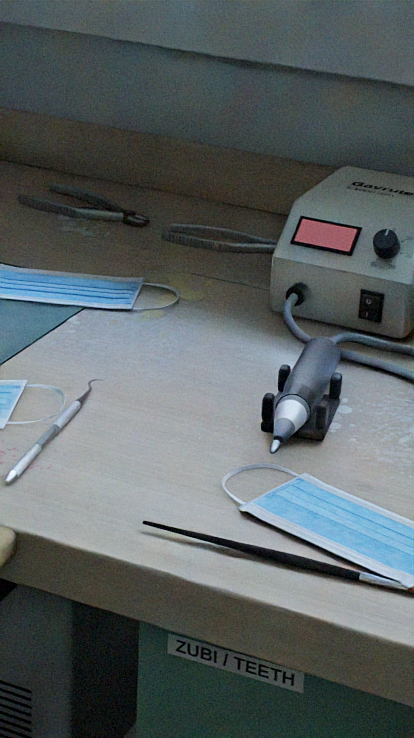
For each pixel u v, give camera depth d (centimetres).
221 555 89.0
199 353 114.5
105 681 151.5
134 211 139.9
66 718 145.7
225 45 136.7
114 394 107.6
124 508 93.4
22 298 121.8
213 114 145.0
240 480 97.2
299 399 101.1
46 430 102.2
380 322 117.4
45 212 141.3
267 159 142.3
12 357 112.4
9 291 123.1
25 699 146.7
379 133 138.6
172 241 135.6
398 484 97.7
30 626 143.0
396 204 121.2
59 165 152.1
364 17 130.3
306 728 89.3
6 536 90.2
